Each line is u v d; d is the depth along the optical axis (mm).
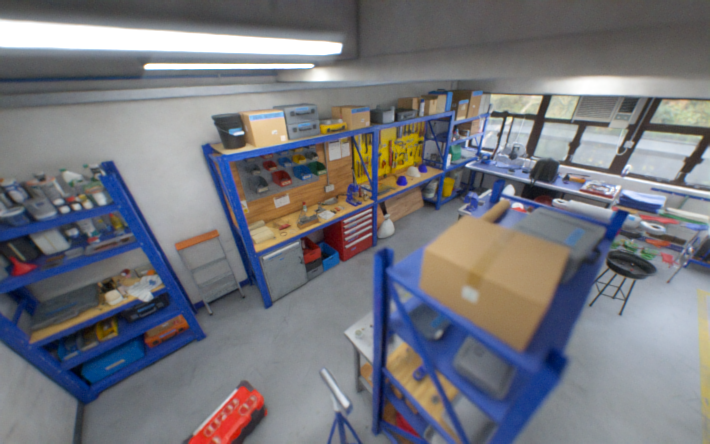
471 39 1204
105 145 2100
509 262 893
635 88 3375
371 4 1547
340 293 3364
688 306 3031
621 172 4163
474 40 1196
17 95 1684
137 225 2030
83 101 1884
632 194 3534
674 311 2975
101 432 2096
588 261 1093
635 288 3300
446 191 5491
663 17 783
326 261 3681
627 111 3941
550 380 654
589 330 2790
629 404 2167
